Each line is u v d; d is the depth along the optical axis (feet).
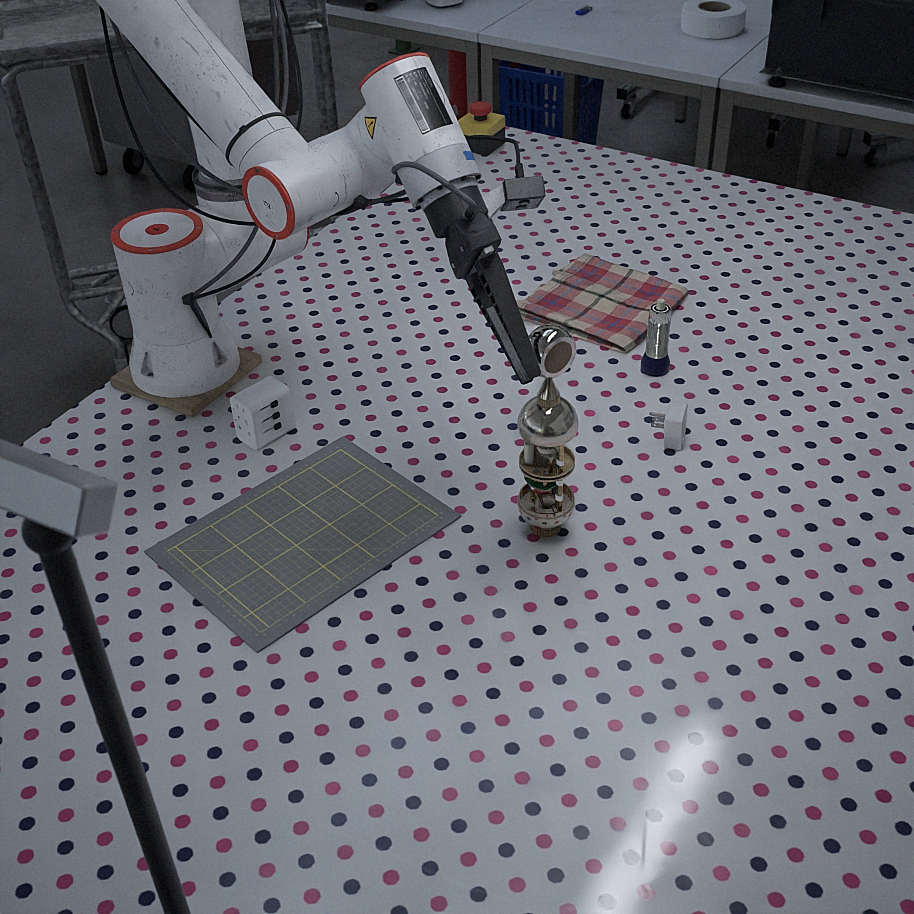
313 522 4.577
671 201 6.591
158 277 4.869
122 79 12.575
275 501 4.680
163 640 4.133
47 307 11.320
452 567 4.374
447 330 5.630
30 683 3.999
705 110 9.105
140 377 5.196
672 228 6.348
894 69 8.293
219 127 4.044
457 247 3.943
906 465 4.752
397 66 3.892
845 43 8.374
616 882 3.359
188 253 4.873
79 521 1.949
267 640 4.105
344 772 3.679
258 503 4.674
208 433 5.056
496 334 4.106
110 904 3.353
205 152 4.976
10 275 11.822
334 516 4.600
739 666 3.963
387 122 3.931
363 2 10.485
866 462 4.774
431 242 6.307
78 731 3.834
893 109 8.336
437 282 5.981
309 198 3.987
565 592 4.256
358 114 4.103
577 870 3.392
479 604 4.223
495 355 5.453
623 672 3.958
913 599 4.178
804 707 3.822
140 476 4.843
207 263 4.985
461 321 5.689
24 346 10.797
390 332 5.632
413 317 5.730
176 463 4.903
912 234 6.218
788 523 4.505
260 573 4.366
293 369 5.414
